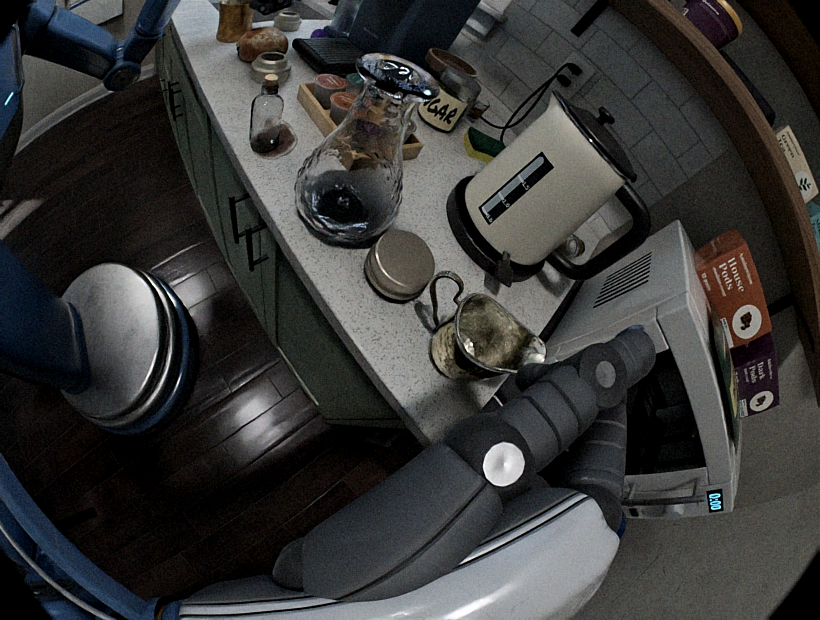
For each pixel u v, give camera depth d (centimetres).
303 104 37.1
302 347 63.7
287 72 36.8
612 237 60.2
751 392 25.0
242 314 105.7
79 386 44.4
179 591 46.5
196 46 34.1
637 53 33.1
